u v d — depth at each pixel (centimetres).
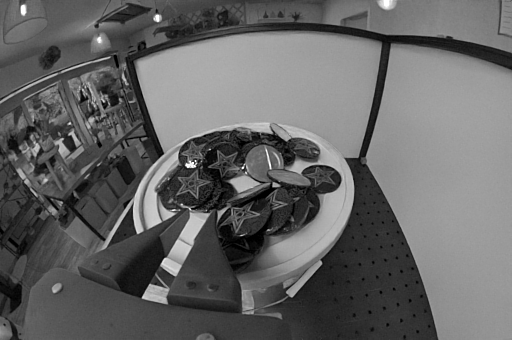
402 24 88.2
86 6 81.1
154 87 69.4
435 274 30.7
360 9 142.2
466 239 22.8
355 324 31.7
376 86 62.6
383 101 63.0
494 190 16.4
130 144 336.8
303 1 265.5
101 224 157.9
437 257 31.8
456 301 19.8
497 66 10.8
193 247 9.0
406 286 36.3
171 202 18.6
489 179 17.9
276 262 14.0
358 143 83.3
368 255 47.1
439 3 43.6
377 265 43.8
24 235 112.1
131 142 345.0
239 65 63.8
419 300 31.1
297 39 55.6
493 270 12.5
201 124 82.4
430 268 33.4
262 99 73.1
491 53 10.5
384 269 42.2
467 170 24.7
